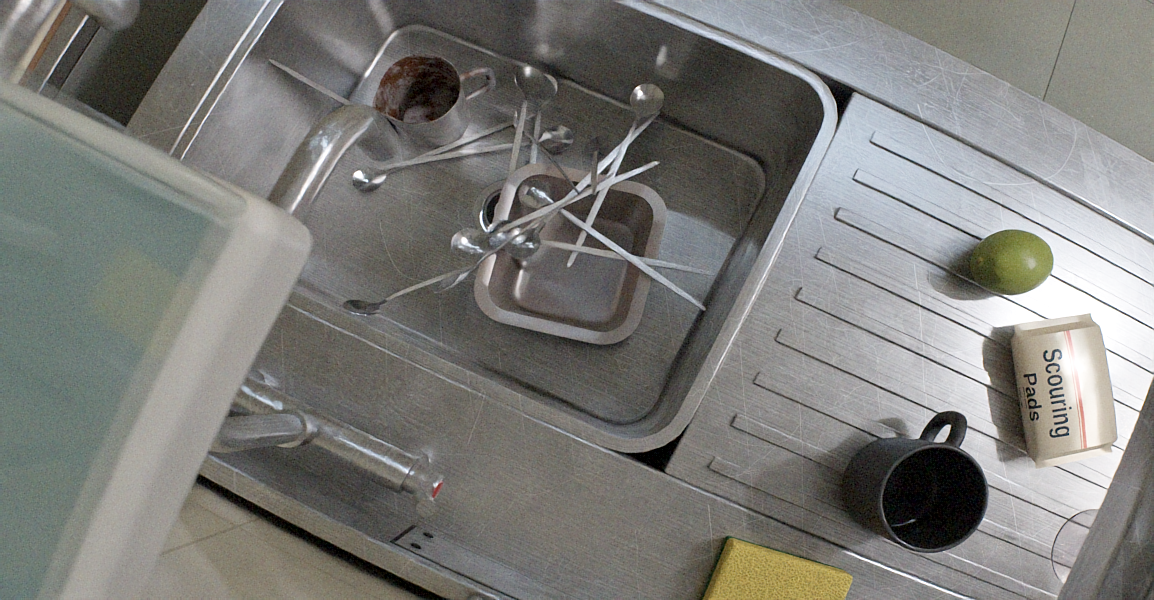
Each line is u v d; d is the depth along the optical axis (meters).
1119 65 1.612
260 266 0.165
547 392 0.892
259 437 0.473
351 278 0.908
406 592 0.548
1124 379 0.652
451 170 0.924
